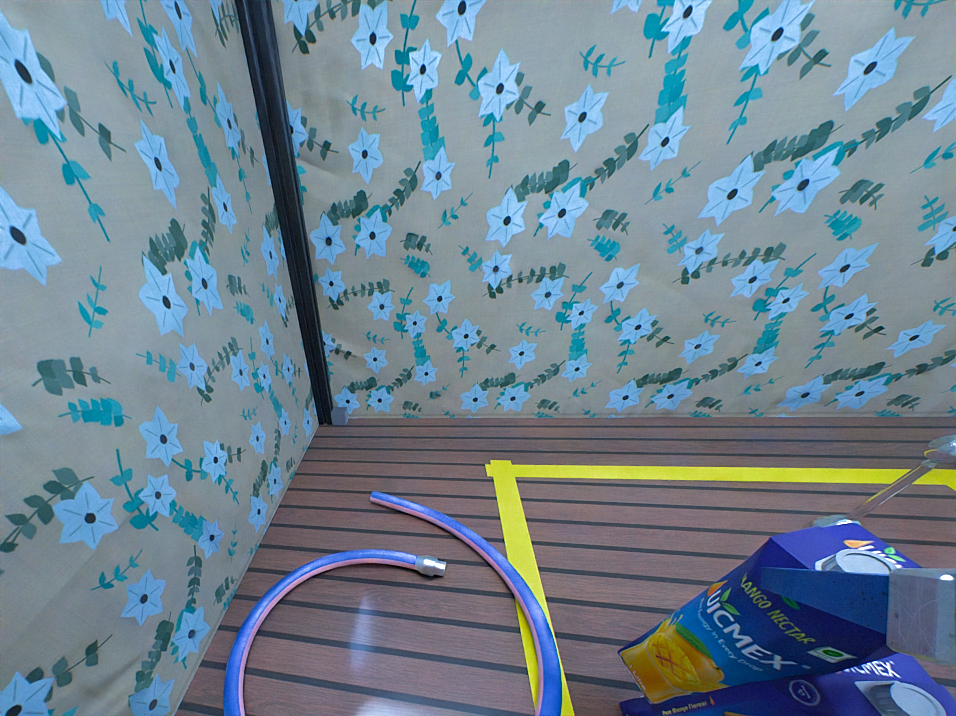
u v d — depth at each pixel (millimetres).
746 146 354
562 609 346
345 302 532
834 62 312
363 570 408
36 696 196
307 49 361
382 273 495
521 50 337
